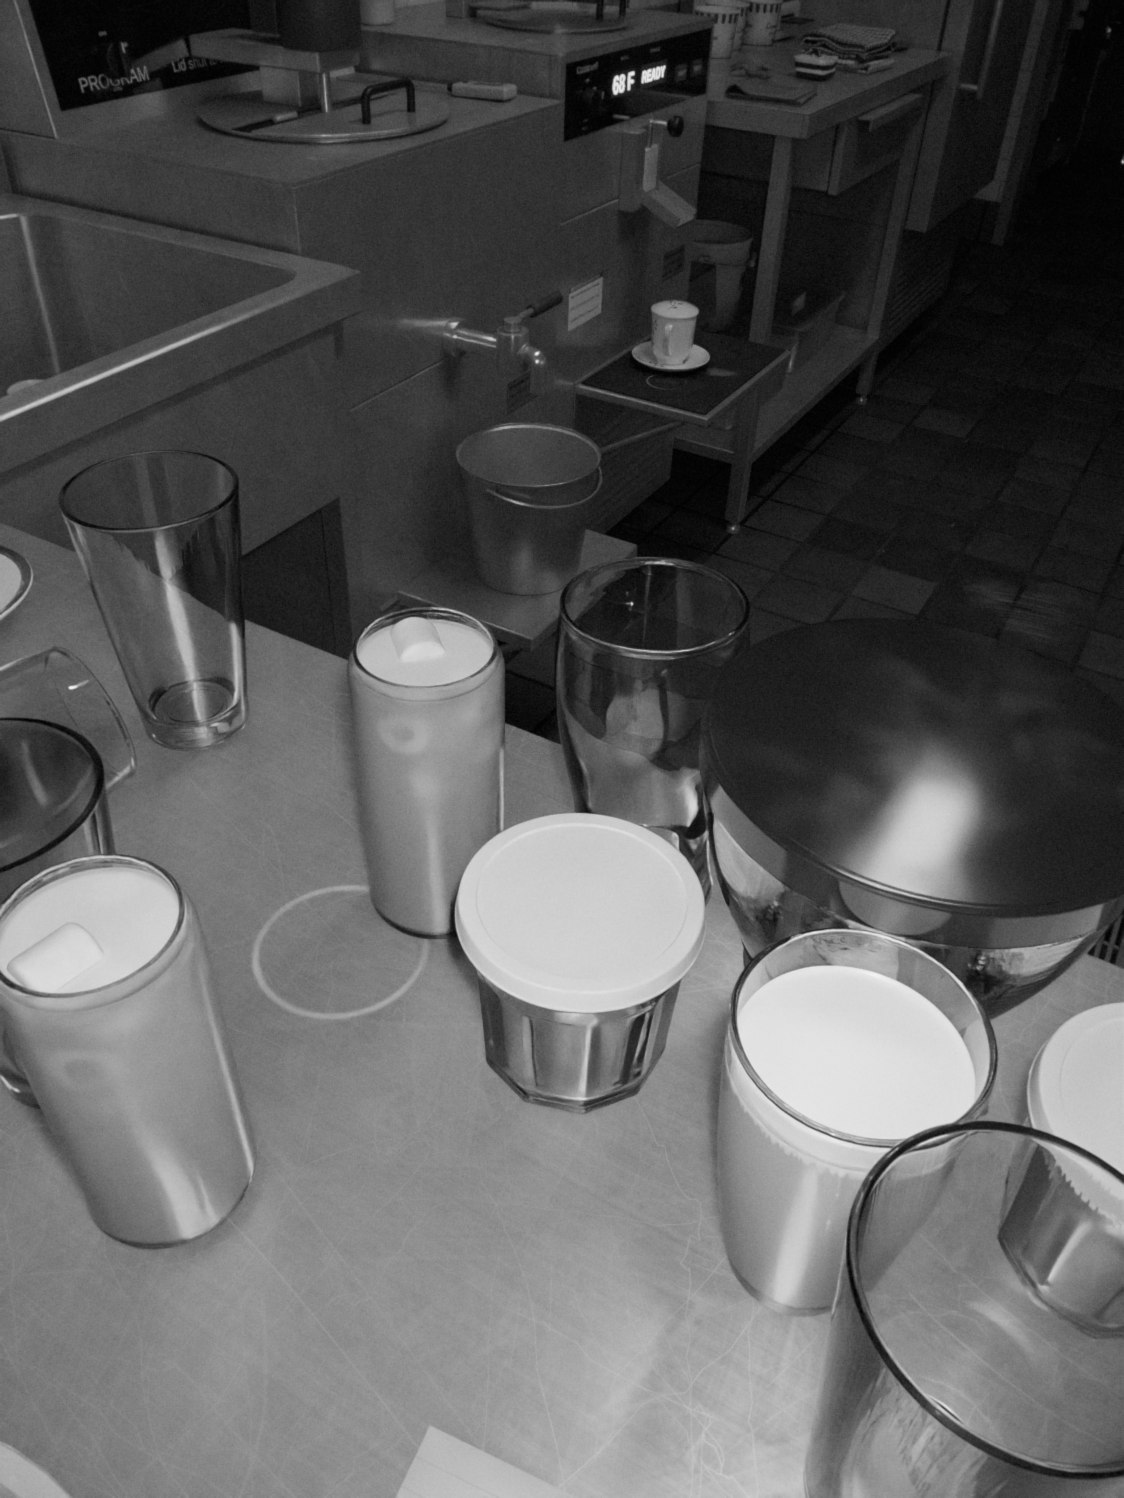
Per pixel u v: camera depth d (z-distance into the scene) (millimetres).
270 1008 517
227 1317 411
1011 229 4696
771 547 2673
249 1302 415
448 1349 405
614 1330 411
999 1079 498
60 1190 447
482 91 1715
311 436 1361
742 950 551
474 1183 454
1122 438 3212
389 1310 415
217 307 1413
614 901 448
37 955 346
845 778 405
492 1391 394
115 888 377
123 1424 382
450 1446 378
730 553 2646
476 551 1800
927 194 3002
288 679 710
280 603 1749
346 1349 404
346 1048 502
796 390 2889
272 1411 387
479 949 427
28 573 751
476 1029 512
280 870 584
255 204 1364
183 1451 376
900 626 484
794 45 2777
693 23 2032
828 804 394
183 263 1406
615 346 2209
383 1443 380
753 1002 374
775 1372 401
